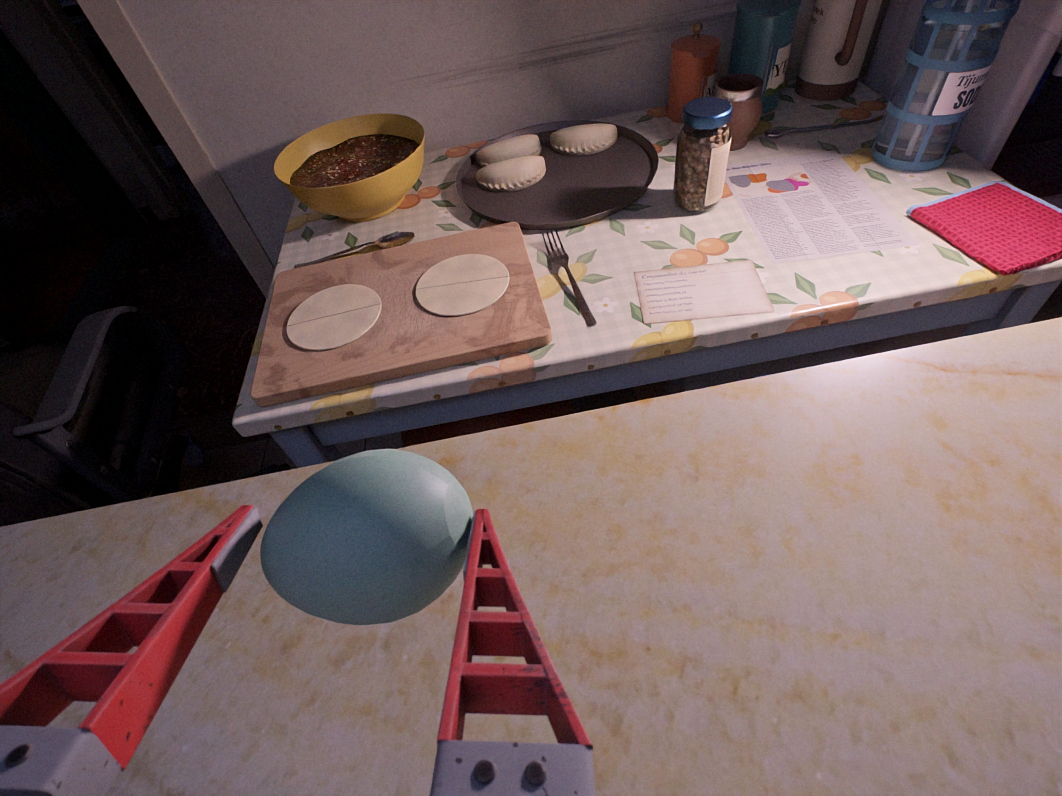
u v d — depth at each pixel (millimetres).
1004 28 635
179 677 369
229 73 901
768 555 370
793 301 635
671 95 936
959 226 665
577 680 336
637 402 469
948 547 358
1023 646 316
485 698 137
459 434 952
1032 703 299
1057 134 902
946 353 460
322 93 942
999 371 441
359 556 162
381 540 163
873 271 650
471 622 145
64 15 2087
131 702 133
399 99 966
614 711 322
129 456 953
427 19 882
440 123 1006
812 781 289
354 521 164
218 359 1871
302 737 335
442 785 110
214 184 1024
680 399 465
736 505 396
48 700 139
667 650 340
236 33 861
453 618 370
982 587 339
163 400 1072
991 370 443
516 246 749
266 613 390
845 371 461
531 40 925
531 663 144
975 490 380
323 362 647
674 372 712
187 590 155
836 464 407
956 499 378
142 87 892
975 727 295
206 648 379
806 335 693
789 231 720
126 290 2234
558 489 424
